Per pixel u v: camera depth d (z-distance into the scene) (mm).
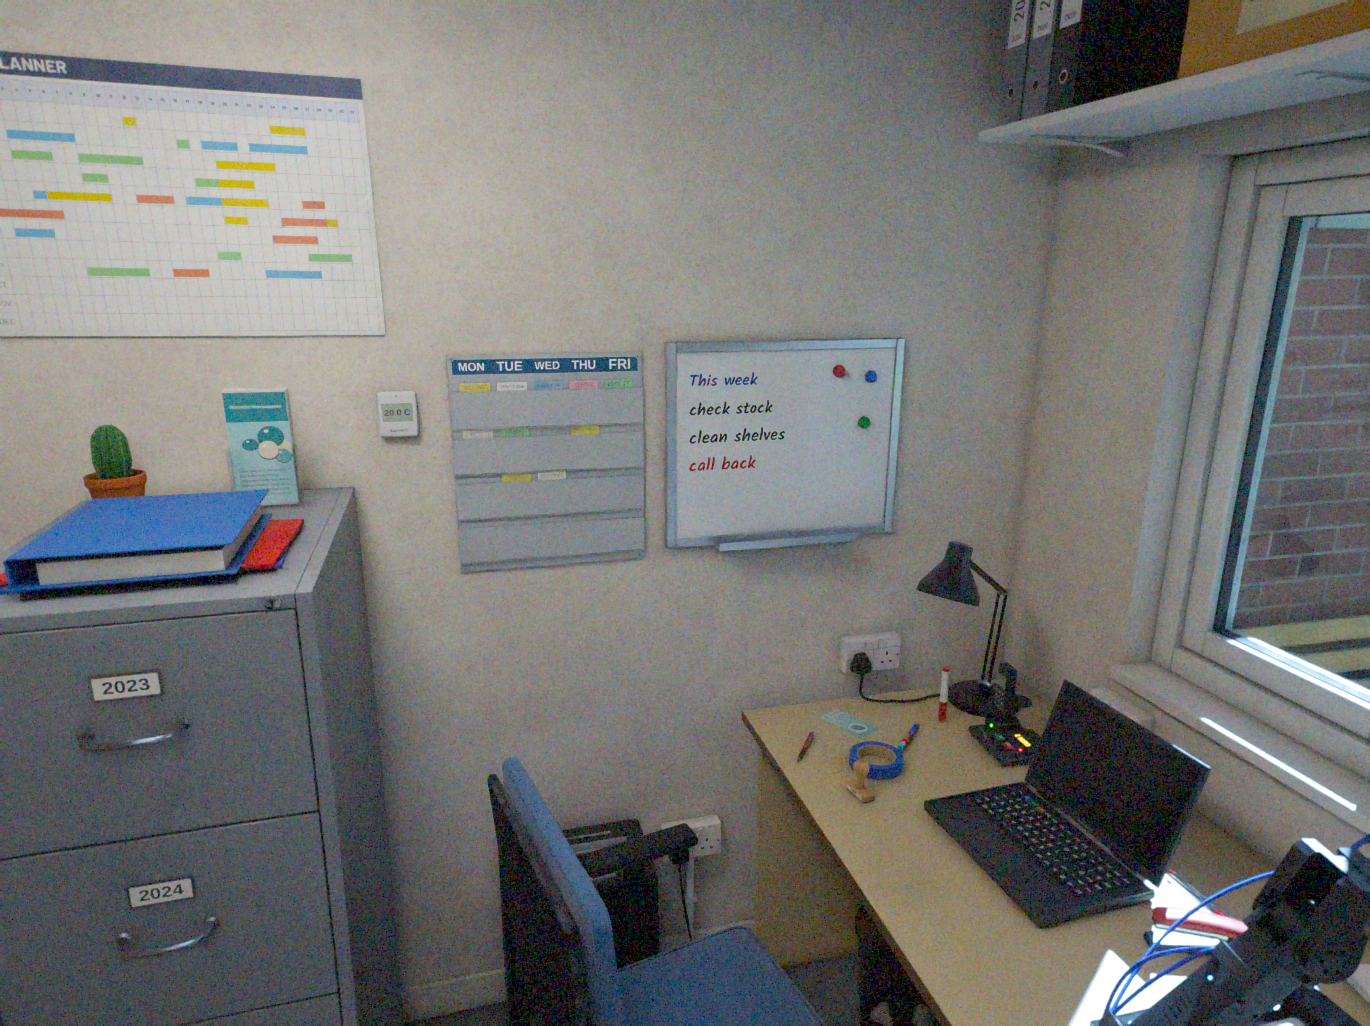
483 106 1678
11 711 1162
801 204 1885
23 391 1608
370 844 1688
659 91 1752
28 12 1474
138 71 1526
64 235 1559
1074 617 2064
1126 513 1883
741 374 1935
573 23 1681
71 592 1213
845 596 2169
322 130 1616
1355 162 1456
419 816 2025
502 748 2035
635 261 1825
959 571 1894
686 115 1777
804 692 2211
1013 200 2010
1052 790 1729
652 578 2022
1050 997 1304
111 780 1217
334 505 1656
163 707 1209
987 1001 1294
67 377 1619
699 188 1821
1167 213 1732
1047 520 2133
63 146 1527
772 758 1922
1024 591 2239
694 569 2043
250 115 1583
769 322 1934
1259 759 1579
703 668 2118
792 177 1865
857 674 2238
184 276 1620
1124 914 1470
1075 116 1584
